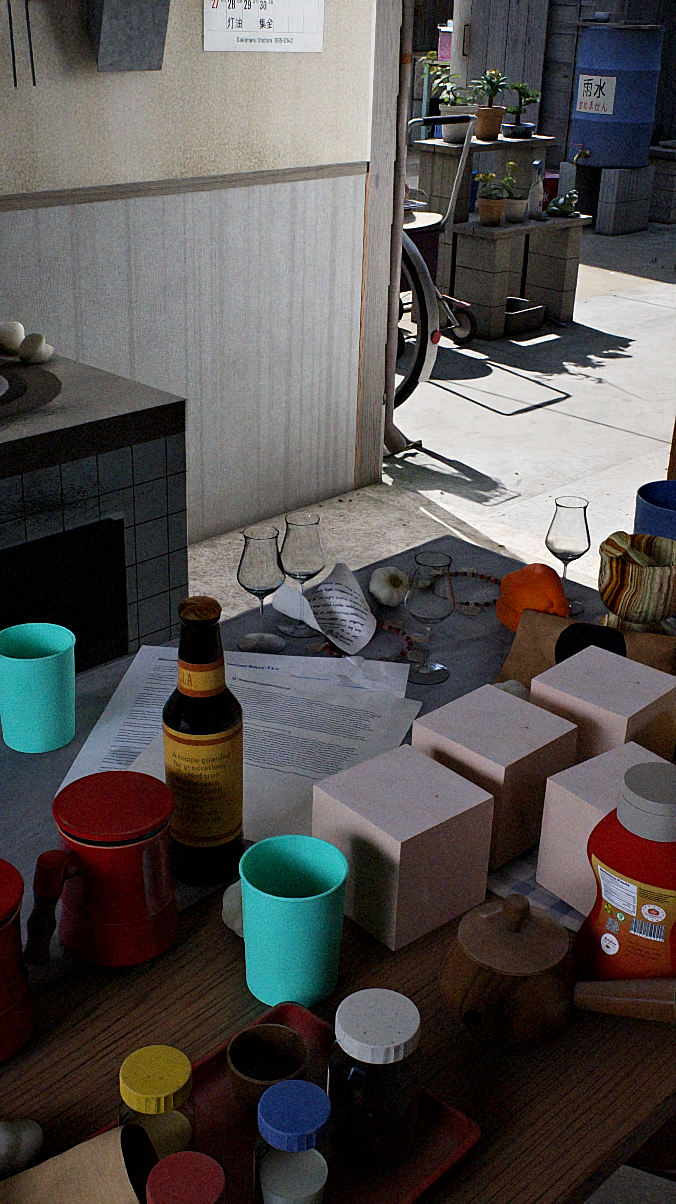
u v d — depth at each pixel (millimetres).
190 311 3252
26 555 2236
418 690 1353
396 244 3737
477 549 1694
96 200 2957
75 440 2251
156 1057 766
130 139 2973
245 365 3440
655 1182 1680
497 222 5461
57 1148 817
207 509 3505
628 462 4221
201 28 3015
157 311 3180
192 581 3288
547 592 1425
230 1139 822
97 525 2325
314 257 3494
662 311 6210
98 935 946
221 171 3185
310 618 1448
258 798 1163
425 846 973
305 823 1132
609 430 4519
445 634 1471
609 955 924
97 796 952
